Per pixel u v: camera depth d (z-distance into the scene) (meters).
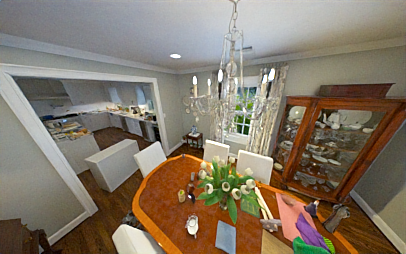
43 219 1.152
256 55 1.537
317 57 1.415
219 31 0.864
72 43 1.010
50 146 1.117
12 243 0.761
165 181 1.251
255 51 1.365
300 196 1.705
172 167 1.473
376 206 1.361
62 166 1.211
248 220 0.863
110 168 1.824
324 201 1.622
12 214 0.988
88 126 4.507
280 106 1.812
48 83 3.660
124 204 1.653
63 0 0.536
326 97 1.218
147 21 0.716
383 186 1.325
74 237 1.292
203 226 0.833
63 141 2.035
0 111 0.876
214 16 0.683
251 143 2.159
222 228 0.815
